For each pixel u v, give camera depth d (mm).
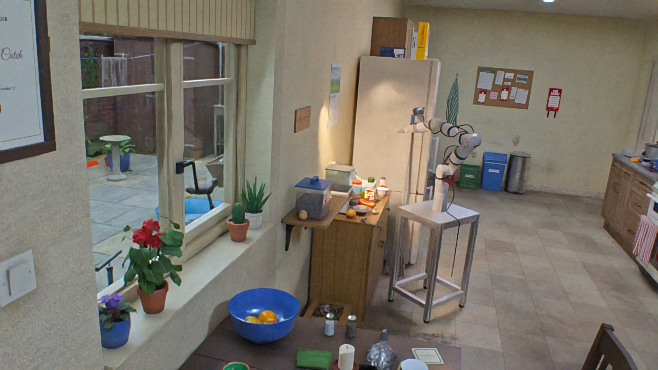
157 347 1433
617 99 6532
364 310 3145
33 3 843
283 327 1648
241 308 1805
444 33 6902
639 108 6222
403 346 1744
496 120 7014
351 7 3448
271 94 2135
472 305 3607
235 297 1779
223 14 1749
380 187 3626
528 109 6865
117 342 1253
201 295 1684
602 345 1619
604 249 4914
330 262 3119
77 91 992
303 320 1876
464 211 3397
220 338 1720
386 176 4051
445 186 3300
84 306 1094
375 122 3963
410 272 4112
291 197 2598
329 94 3135
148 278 1353
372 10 4303
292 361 1618
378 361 1578
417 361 1568
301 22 2384
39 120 895
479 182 7281
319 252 3121
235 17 1848
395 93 3865
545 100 6777
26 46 842
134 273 1377
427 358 1677
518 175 6797
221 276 1831
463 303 3549
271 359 1621
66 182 995
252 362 1598
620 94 6507
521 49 6694
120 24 1213
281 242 2523
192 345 1660
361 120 3988
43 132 907
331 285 3158
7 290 866
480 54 6848
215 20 1697
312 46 2623
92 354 1140
